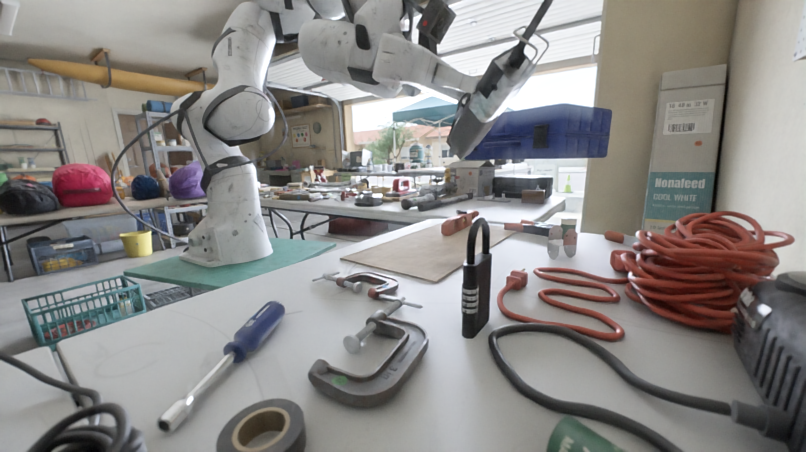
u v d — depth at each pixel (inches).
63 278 106.37
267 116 26.05
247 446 8.83
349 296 18.56
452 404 10.19
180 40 178.04
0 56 191.22
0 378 11.88
